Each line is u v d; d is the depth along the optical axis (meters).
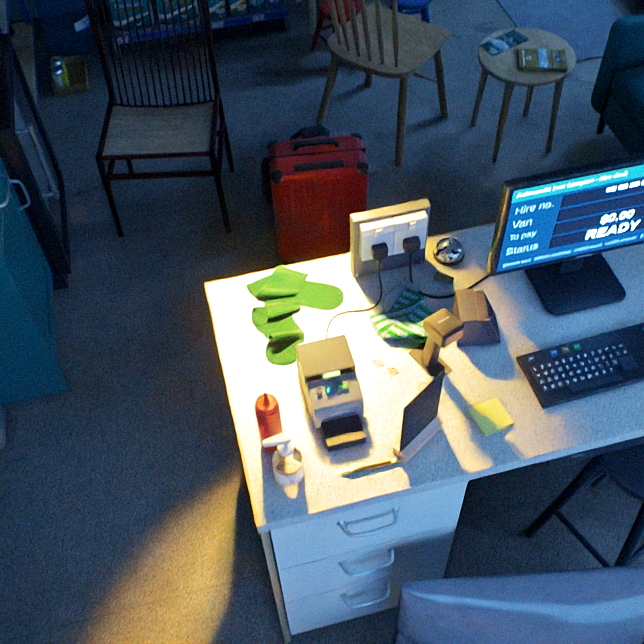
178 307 3.243
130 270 3.374
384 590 2.219
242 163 3.775
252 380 1.912
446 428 1.818
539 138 3.834
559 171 1.751
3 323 2.639
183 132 3.254
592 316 2.005
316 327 2.005
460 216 3.523
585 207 1.838
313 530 1.777
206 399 2.968
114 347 3.126
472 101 4.021
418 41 3.566
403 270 2.115
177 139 3.224
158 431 2.889
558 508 2.405
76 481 2.774
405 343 1.968
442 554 2.112
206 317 3.208
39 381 2.920
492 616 1.784
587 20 4.428
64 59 4.276
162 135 3.249
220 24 4.289
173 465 2.803
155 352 3.107
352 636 2.430
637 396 1.858
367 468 1.751
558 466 2.764
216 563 2.581
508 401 1.858
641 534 2.142
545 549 2.583
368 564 2.029
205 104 3.354
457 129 3.890
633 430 1.803
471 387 1.884
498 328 1.989
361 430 1.786
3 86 2.784
